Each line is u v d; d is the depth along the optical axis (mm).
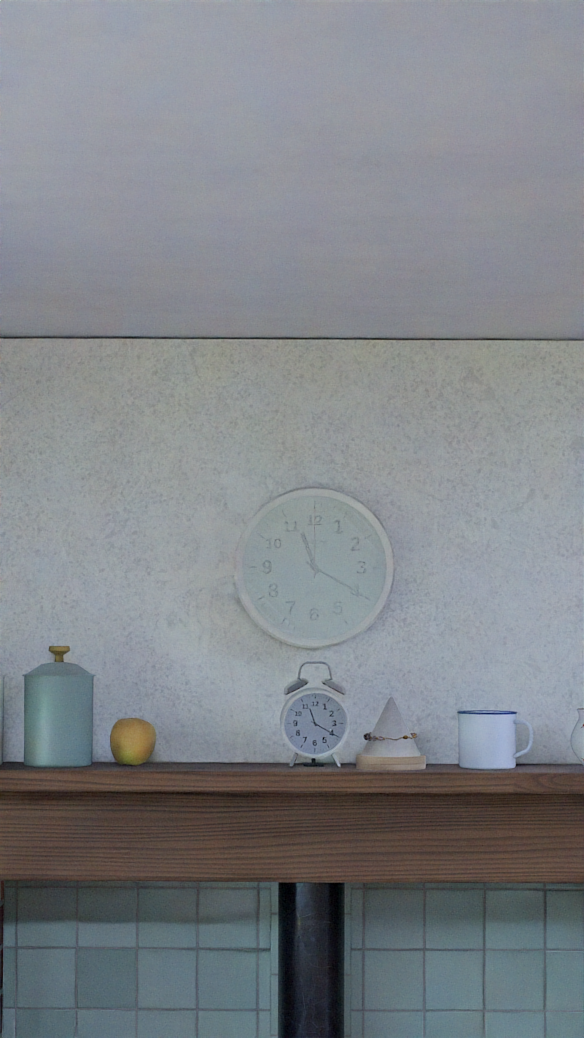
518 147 1801
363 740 2904
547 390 2935
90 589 2918
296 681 2798
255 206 2053
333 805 2839
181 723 2906
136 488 2927
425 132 1749
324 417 2933
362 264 2369
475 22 1435
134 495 2926
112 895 3319
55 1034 3305
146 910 3317
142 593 2918
